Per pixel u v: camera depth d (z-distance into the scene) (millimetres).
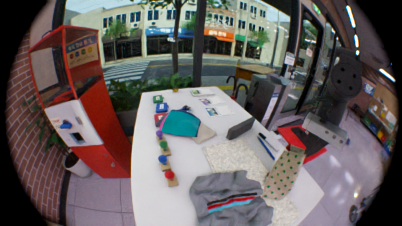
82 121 416
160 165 327
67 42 321
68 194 430
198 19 651
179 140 448
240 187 268
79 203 427
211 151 406
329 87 118
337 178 681
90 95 470
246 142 449
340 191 492
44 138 406
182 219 198
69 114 360
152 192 257
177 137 462
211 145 431
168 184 274
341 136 91
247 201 219
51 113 293
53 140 394
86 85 454
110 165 668
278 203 218
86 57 491
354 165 696
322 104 160
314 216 412
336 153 1061
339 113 122
